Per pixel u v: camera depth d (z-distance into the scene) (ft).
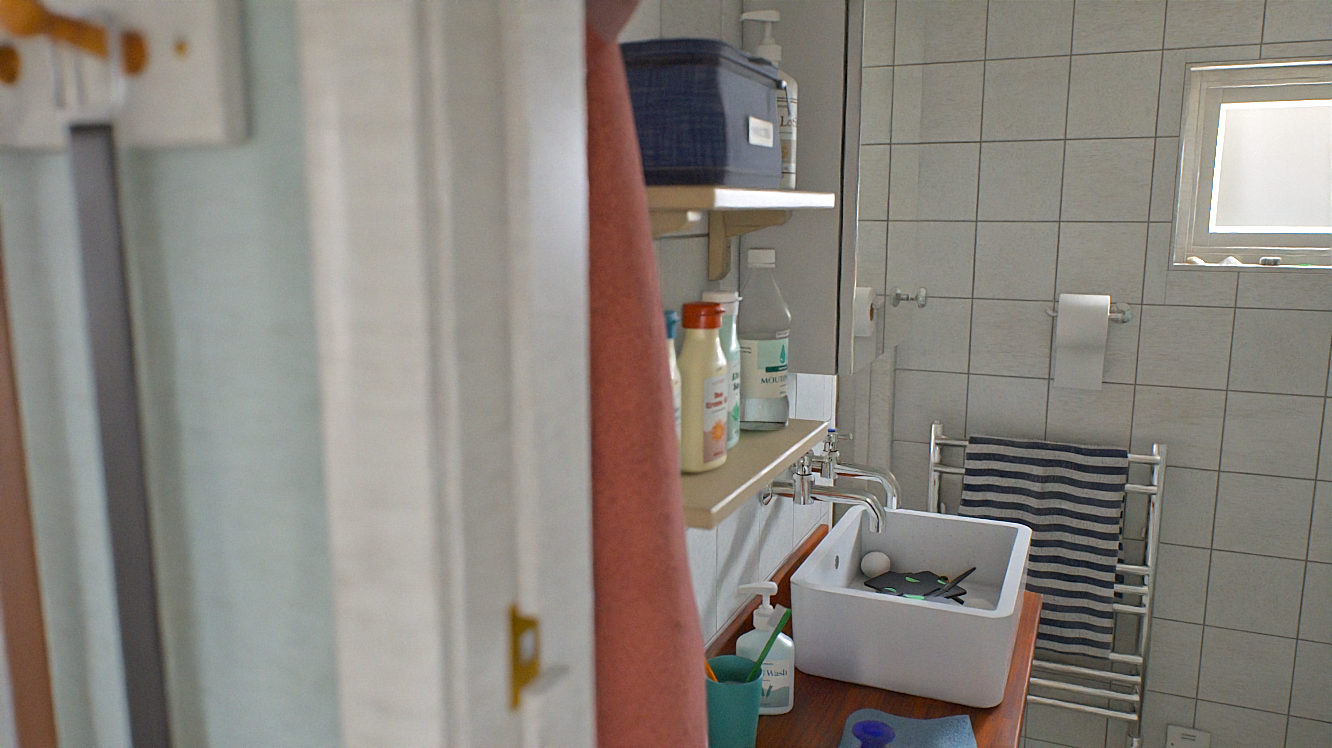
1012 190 7.120
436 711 1.408
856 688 4.276
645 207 2.230
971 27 7.061
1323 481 6.612
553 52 1.451
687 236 3.668
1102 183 6.873
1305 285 6.475
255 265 1.461
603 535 2.188
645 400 2.191
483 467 1.427
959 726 3.805
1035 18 6.882
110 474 1.450
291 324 1.450
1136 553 7.163
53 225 1.631
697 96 2.713
